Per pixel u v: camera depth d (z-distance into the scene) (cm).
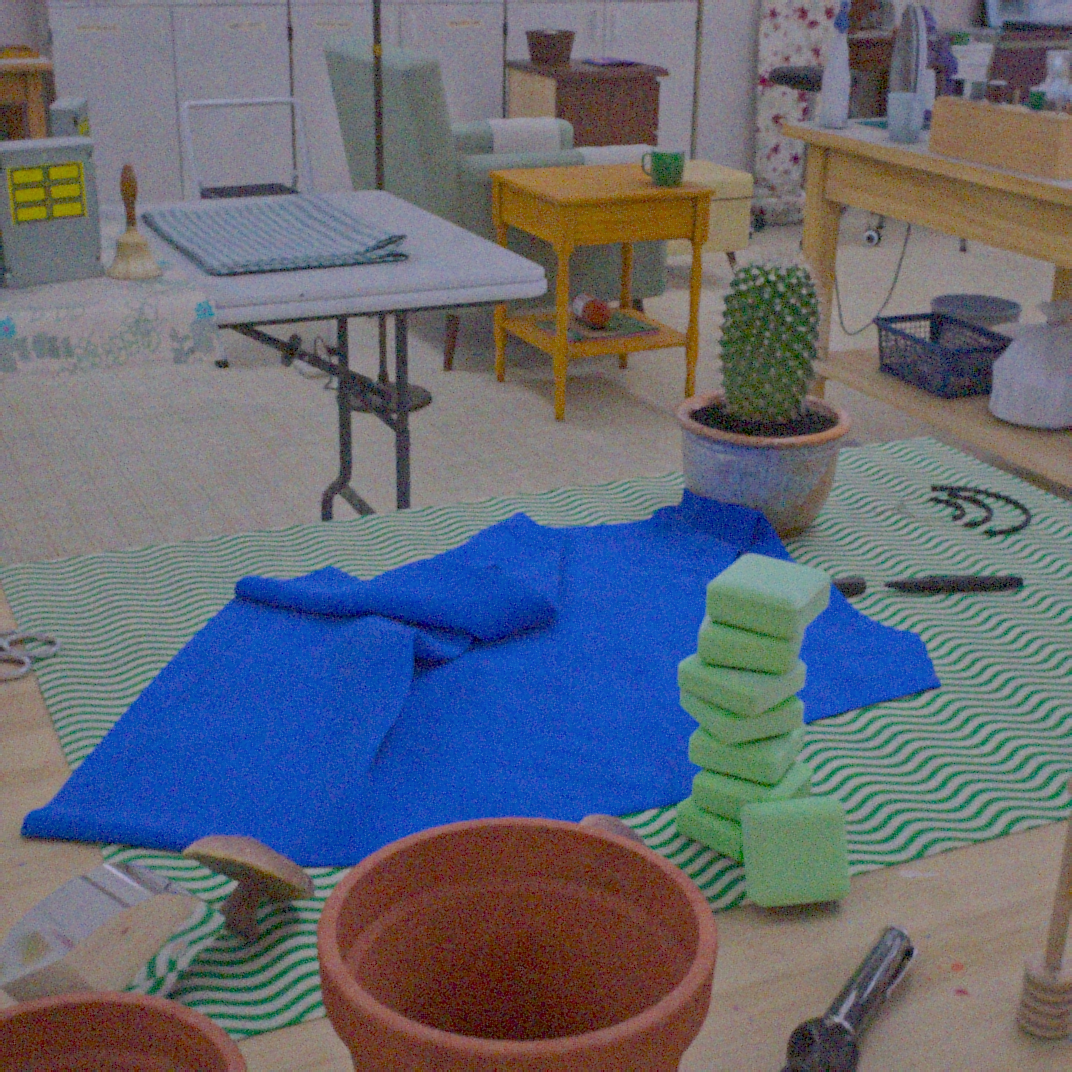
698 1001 47.2
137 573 100.8
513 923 55.7
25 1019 48.4
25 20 580.4
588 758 79.6
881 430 414.6
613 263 464.9
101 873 60.4
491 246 259.9
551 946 55.7
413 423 413.3
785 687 69.2
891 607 98.0
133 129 572.2
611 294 468.1
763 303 103.0
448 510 112.1
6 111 582.1
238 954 64.8
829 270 367.8
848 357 377.7
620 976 54.4
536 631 93.3
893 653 91.4
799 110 665.8
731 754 70.3
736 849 71.0
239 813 74.3
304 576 100.2
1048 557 106.0
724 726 69.1
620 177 423.9
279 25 581.1
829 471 106.4
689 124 663.8
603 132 576.9
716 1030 61.1
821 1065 57.1
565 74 561.3
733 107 667.4
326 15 586.9
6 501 355.5
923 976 64.4
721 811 71.0
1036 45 613.1
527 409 426.3
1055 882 70.8
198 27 569.6
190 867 70.5
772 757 69.6
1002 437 322.7
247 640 91.5
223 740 80.7
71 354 217.5
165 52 567.8
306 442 397.4
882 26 697.4
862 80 735.8
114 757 78.9
